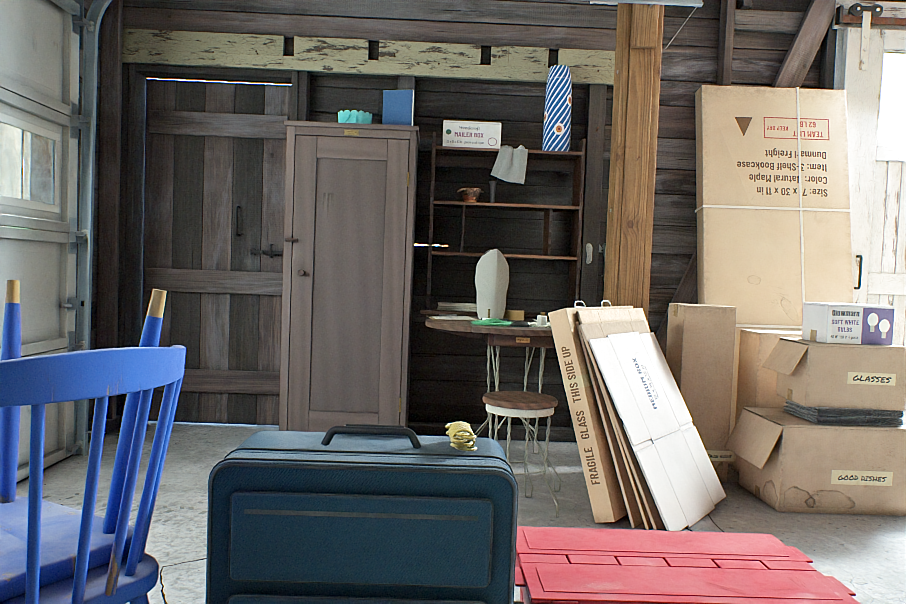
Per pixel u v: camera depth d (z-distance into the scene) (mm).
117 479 1225
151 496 1153
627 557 1625
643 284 3670
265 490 1259
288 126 3539
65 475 3161
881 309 3113
